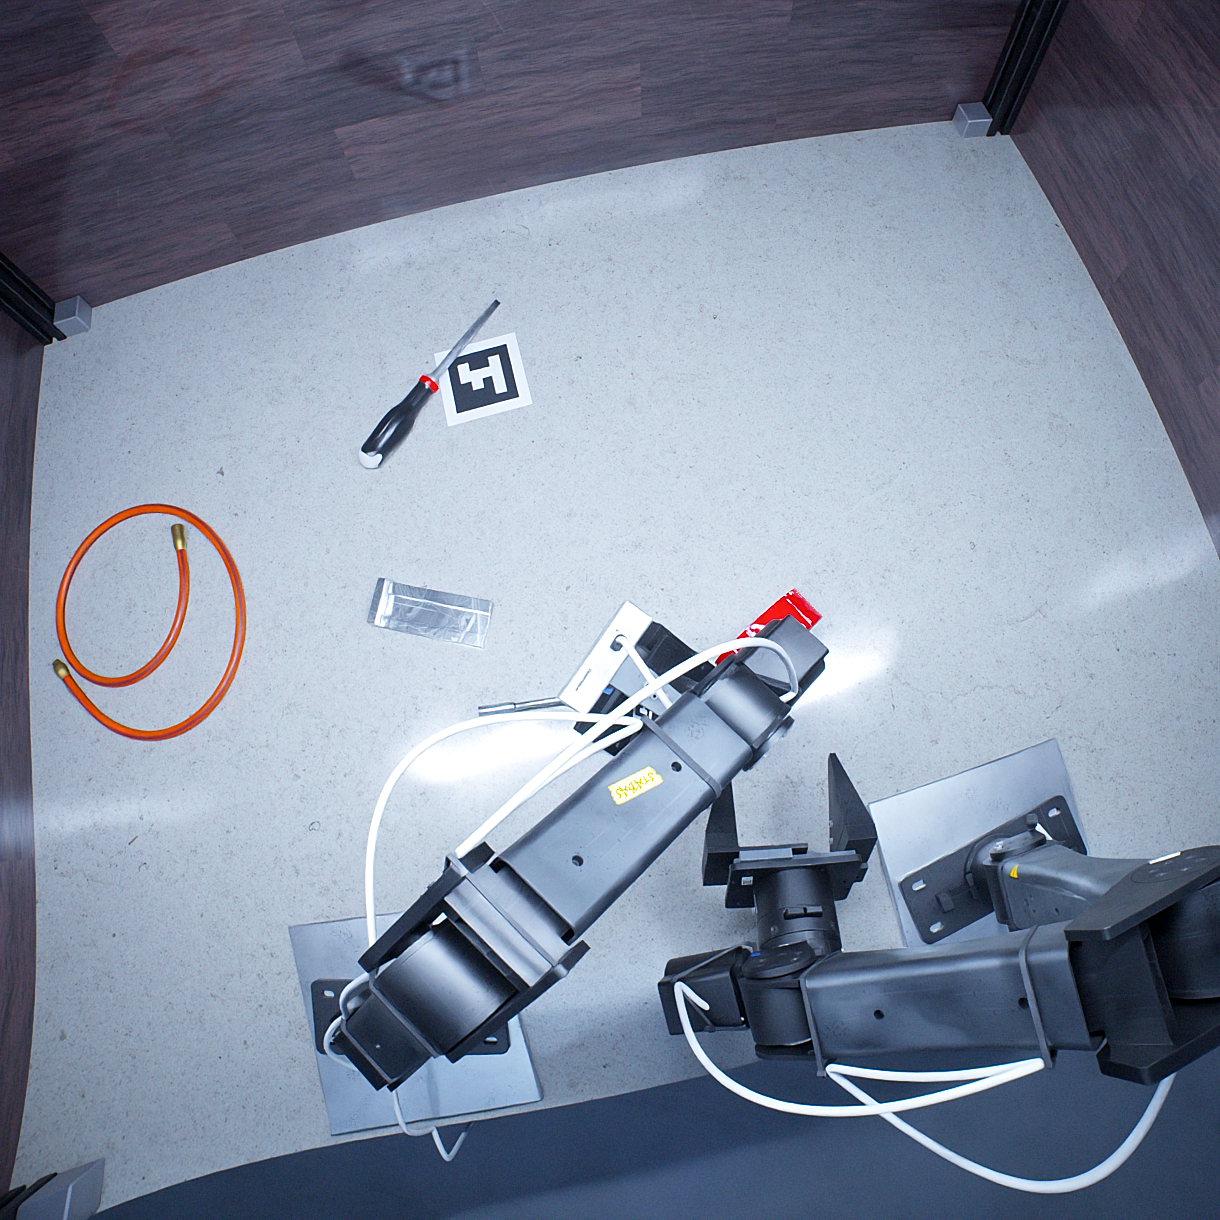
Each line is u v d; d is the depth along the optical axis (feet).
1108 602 2.717
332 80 2.583
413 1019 1.227
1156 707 2.569
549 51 2.743
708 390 3.021
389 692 2.607
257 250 3.238
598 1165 4.075
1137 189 2.777
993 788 2.451
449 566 2.771
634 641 2.001
